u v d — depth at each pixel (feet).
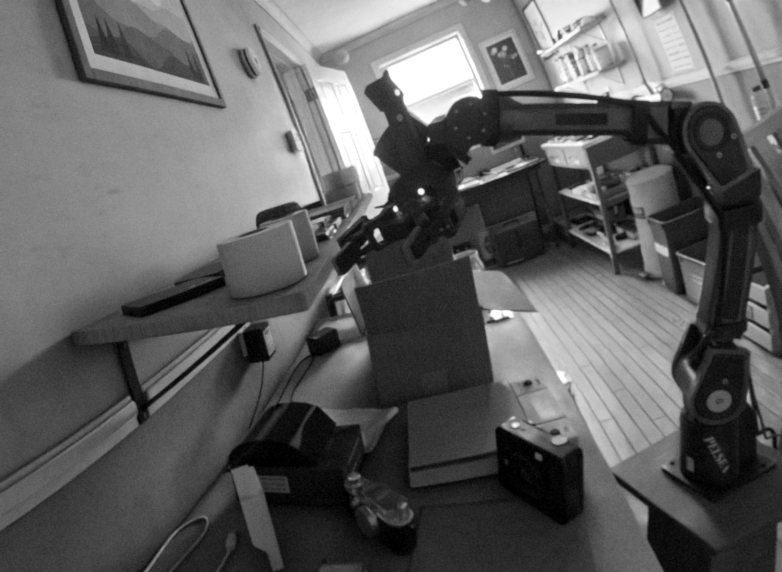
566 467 0.773
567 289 5.916
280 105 6.360
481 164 10.651
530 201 9.612
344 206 2.642
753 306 1.775
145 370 2.082
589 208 8.186
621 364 3.238
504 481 1.073
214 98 3.975
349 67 13.326
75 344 1.786
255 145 4.630
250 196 3.976
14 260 1.745
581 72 6.300
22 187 1.917
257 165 4.448
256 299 1.337
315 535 1.397
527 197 9.678
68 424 1.629
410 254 1.102
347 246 1.401
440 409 1.689
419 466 1.387
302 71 9.482
